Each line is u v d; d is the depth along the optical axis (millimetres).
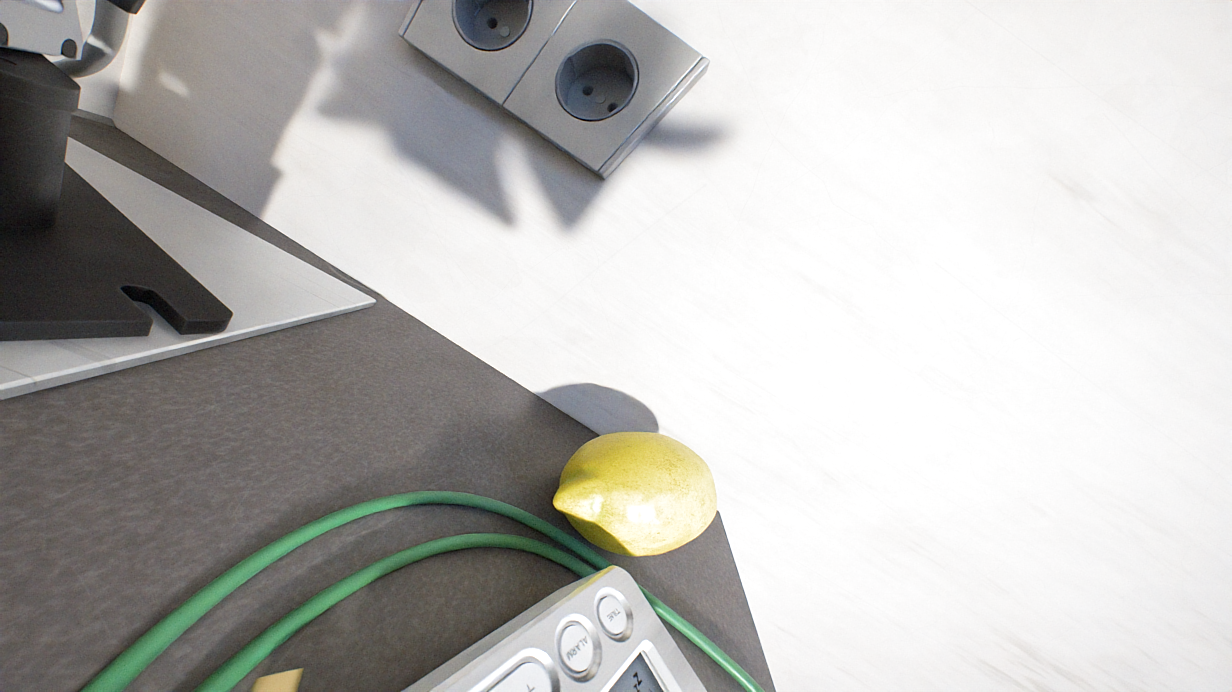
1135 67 144
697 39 167
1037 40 146
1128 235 165
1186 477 201
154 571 80
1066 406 198
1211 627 234
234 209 240
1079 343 185
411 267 243
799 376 221
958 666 290
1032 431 207
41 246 115
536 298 234
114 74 227
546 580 135
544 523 152
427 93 198
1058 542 231
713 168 186
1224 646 237
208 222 197
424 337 240
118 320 109
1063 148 158
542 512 164
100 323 106
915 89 159
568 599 97
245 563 86
